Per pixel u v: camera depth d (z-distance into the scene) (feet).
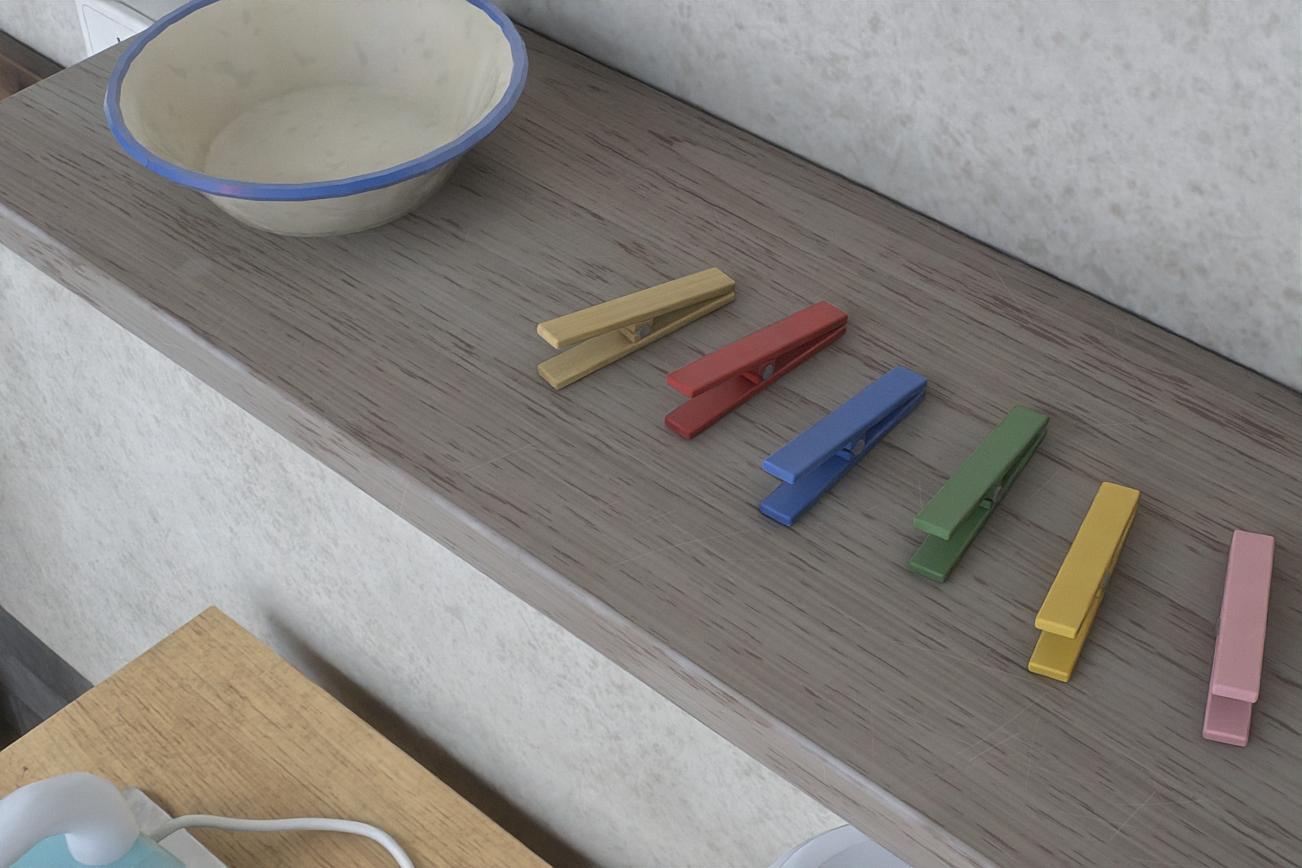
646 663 1.954
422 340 2.281
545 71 2.697
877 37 2.348
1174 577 1.971
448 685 4.083
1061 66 2.181
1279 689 1.862
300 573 4.316
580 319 2.204
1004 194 2.335
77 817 3.491
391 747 4.140
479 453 2.137
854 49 2.384
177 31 2.558
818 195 2.466
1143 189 2.189
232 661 4.329
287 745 4.152
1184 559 1.989
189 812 4.032
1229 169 2.096
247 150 2.561
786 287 2.332
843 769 1.811
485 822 3.991
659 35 2.615
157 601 5.026
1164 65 2.087
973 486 1.998
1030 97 2.234
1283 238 2.093
